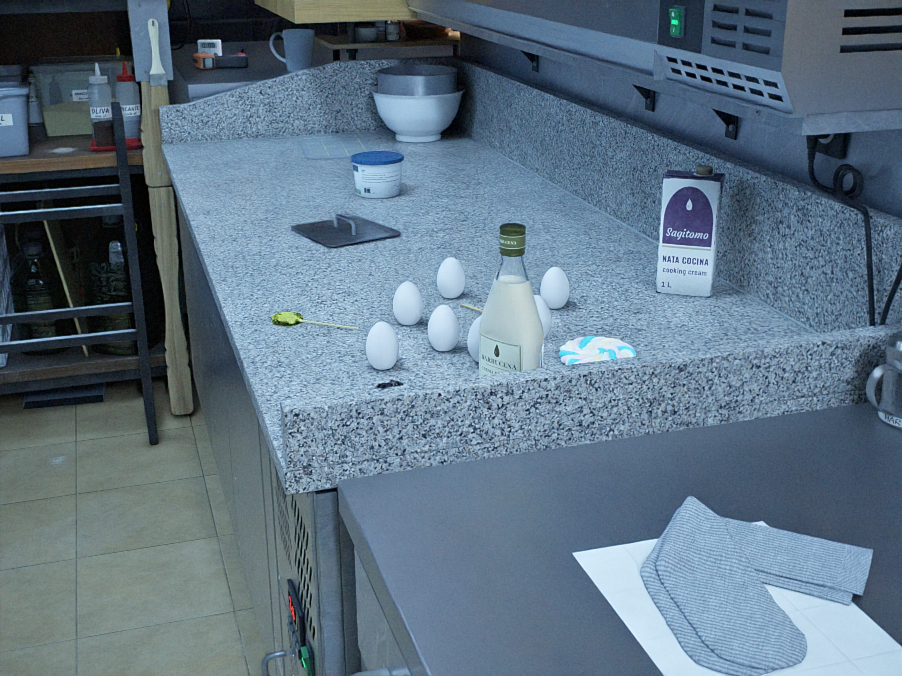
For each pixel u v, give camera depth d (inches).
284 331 66.41
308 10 106.48
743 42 54.65
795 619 39.13
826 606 39.85
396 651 41.27
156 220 126.77
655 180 82.44
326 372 60.45
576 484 48.47
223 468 101.24
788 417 54.69
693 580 40.93
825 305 64.28
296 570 58.90
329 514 51.09
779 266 68.29
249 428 74.45
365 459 50.69
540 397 52.28
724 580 40.92
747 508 46.42
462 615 39.52
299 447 49.51
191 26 157.07
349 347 63.89
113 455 126.62
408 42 126.25
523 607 39.95
